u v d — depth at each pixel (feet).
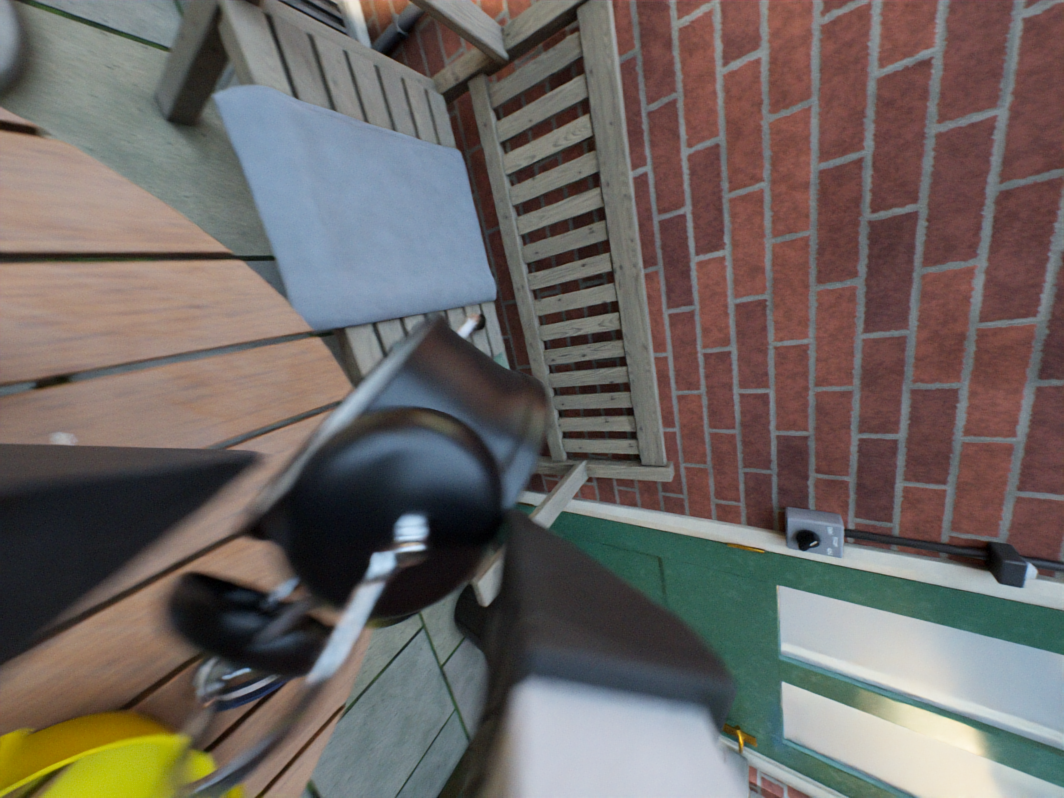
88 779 0.795
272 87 1.921
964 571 2.422
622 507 3.825
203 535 0.964
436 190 2.828
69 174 0.797
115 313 0.845
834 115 2.055
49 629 0.172
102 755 0.811
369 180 2.355
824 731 3.557
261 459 0.296
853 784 3.530
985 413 2.146
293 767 1.131
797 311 2.456
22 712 0.736
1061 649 2.342
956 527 2.406
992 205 1.870
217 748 0.982
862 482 2.602
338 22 3.393
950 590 2.547
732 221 2.477
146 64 2.497
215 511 0.985
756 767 4.075
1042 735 2.604
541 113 2.700
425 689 4.308
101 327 0.828
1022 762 2.688
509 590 0.193
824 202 2.199
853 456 2.575
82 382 0.804
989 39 1.713
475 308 3.191
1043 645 2.382
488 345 3.326
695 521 3.393
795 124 2.151
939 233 1.997
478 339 3.214
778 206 2.320
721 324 2.736
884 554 2.640
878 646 2.995
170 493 0.221
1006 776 2.824
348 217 2.231
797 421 2.688
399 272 2.517
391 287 2.410
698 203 2.547
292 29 2.011
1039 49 1.655
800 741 3.753
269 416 1.094
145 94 2.488
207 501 0.249
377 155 2.404
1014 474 2.171
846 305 2.309
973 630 2.558
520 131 2.816
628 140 2.646
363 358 2.305
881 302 2.217
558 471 3.772
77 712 0.791
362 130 2.320
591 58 2.422
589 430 3.478
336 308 2.110
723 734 4.252
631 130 2.614
